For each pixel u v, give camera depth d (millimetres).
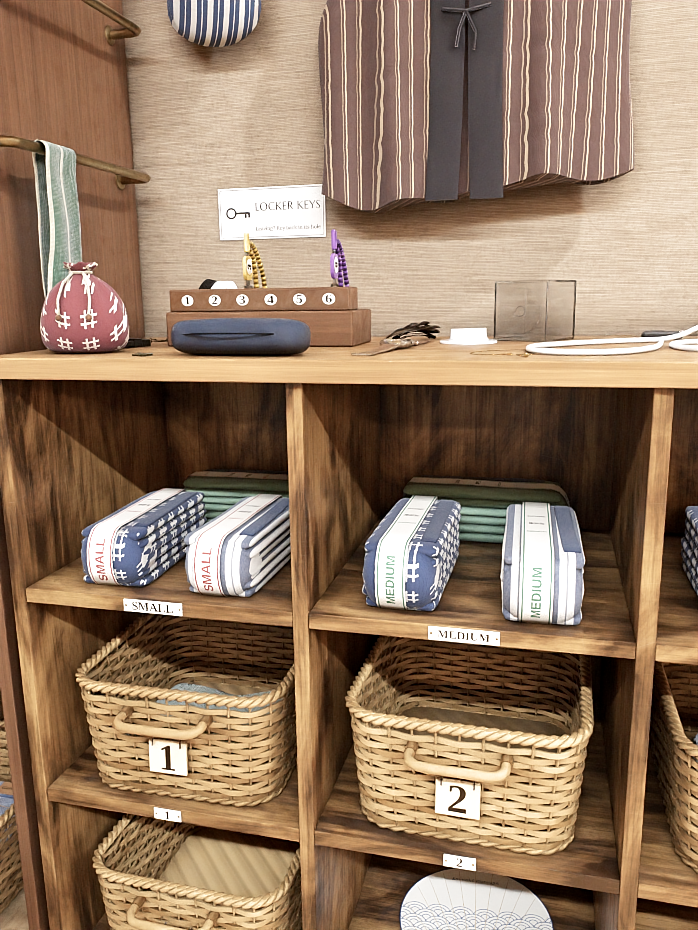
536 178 1010
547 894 1178
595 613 848
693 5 999
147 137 1214
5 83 929
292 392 810
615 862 861
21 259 969
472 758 861
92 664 1022
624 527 931
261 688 1237
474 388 1149
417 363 759
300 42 1128
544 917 1131
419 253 1148
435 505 1005
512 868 863
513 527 910
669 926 1115
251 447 1257
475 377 748
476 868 874
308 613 862
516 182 1018
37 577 971
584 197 1077
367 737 893
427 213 1133
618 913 842
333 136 1072
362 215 1157
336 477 956
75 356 876
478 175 1020
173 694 937
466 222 1123
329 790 981
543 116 980
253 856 1256
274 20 1130
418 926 1118
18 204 960
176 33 1169
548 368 729
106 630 1131
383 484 1215
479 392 1149
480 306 1142
